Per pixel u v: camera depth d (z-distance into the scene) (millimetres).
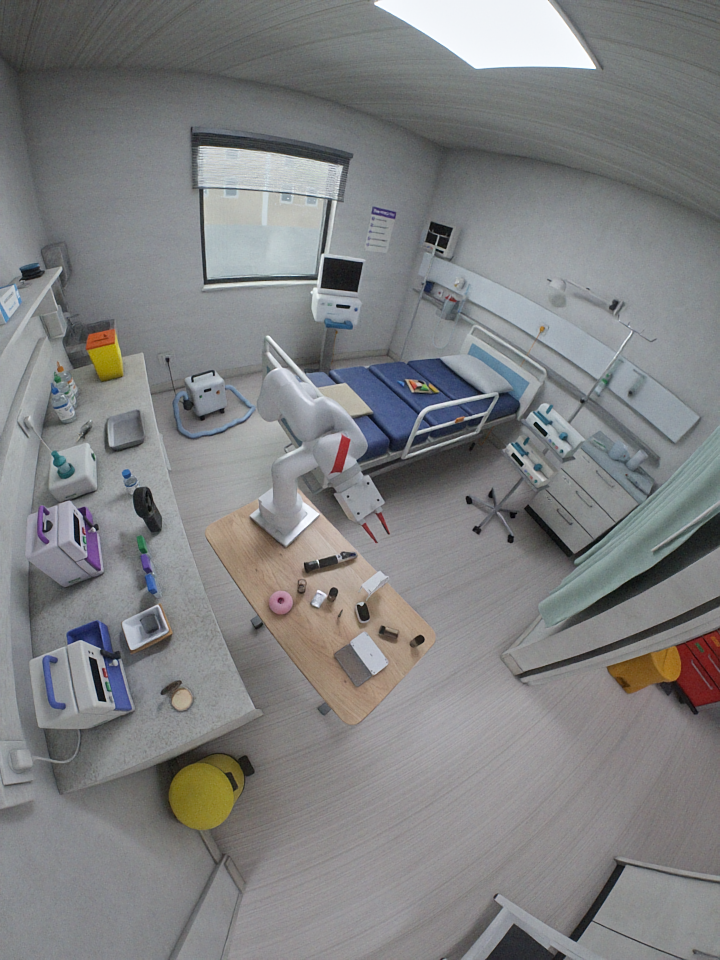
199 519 1936
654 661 1393
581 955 357
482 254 2432
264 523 1037
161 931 333
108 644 638
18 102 590
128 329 2118
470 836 1034
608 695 1588
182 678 657
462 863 943
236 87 1180
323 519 1115
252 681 1397
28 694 488
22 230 918
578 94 639
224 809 778
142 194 1456
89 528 770
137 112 1034
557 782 1221
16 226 849
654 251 1340
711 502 665
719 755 1256
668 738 1380
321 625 868
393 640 876
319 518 1114
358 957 620
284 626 845
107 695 490
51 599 675
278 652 1520
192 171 1496
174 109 1129
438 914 773
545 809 1123
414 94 1162
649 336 1609
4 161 629
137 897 368
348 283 2353
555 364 2311
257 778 1107
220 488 2131
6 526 602
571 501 2132
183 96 1088
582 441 1543
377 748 1289
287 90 1322
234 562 940
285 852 912
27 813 293
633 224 1362
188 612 768
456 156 2111
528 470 1860
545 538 2426
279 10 501
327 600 922
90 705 425
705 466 738
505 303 2411
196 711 616
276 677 1435
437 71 842
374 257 2853
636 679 1506
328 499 2258
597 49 363
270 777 1122
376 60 845
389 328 3751
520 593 2028
